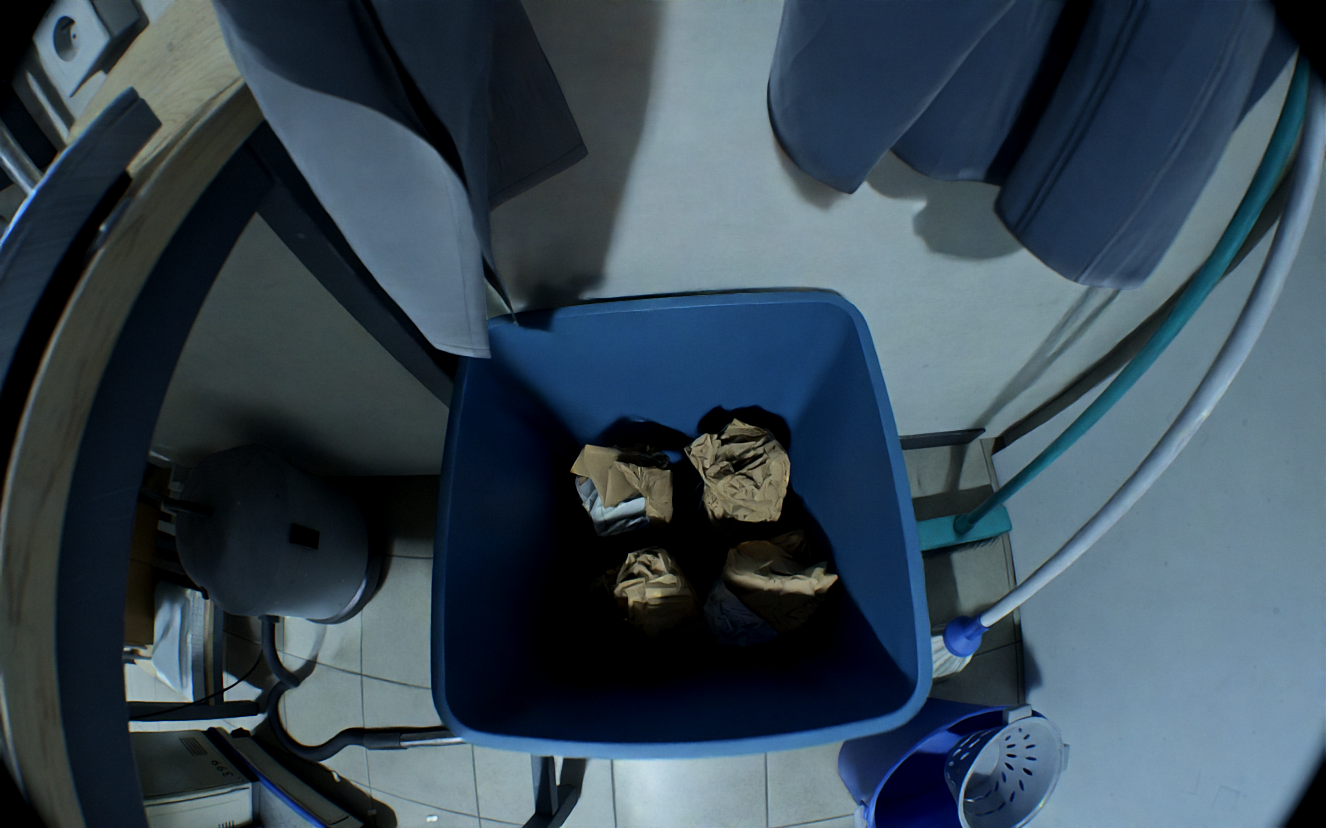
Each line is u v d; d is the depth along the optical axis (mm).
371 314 327
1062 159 113
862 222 341
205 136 109
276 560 545
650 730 267
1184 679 261
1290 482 145
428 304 230
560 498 590
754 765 681
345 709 735
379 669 780
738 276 411
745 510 484
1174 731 240
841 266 395
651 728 272
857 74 135
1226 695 170
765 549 451
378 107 99
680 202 326
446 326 251
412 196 170
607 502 507
